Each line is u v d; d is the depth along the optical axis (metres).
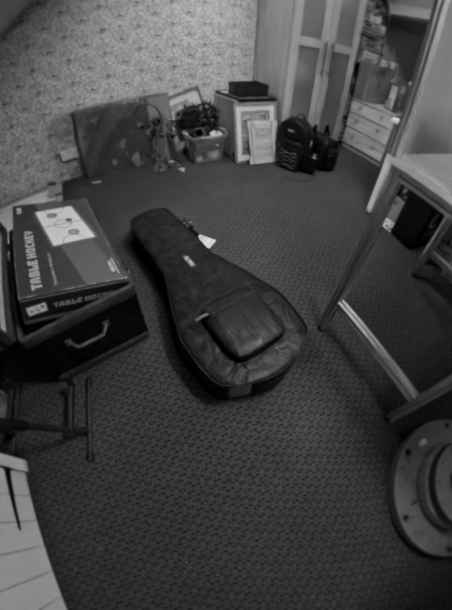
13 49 1.115
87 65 1.463
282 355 0.928
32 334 0.745
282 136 2.014
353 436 0.871
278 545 0.646
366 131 2.328
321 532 0.663
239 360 0.896
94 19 1.227
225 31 1.658
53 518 0.655
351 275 0.875
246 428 0.906
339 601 0.502
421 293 1.319
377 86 2.073
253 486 0.776
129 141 1.993
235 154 2.119
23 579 0.398
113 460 0.813
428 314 1.226
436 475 0.629
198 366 0.903
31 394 0.937
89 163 1.963
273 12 1.460
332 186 2.021
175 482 0.781
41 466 0.765
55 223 0.997
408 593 0.477
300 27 1.425
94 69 1.510
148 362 1.062
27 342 0.745
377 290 1.324
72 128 1.771
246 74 2.041
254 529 0.683
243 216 1.686
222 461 0.832
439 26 0.292
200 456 0.841
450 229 1.590
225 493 0.762
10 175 1.754
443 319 1.205
